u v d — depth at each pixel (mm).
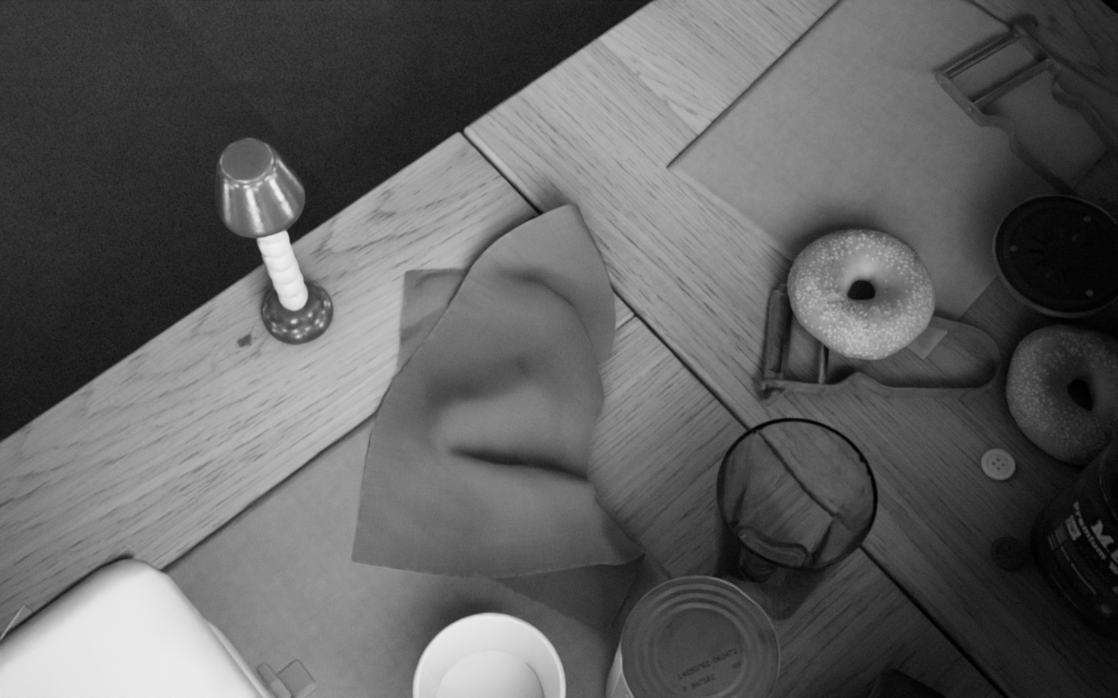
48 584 807
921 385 866
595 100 951
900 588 819
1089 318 887
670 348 880
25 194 1794
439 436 826
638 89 955
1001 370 871
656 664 689
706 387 871
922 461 845
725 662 691
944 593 811
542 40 1905
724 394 862
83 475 835
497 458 835
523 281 880
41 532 820
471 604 804
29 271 1748
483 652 785
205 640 526
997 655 796
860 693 786
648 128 942
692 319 883
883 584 813
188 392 858
